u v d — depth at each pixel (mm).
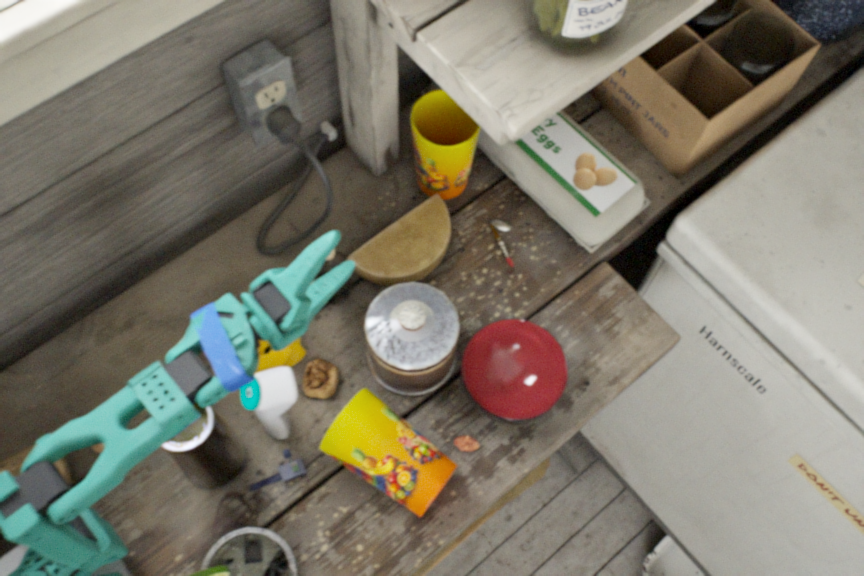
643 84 1032
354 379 957
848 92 1081
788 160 1034
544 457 934
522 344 949
